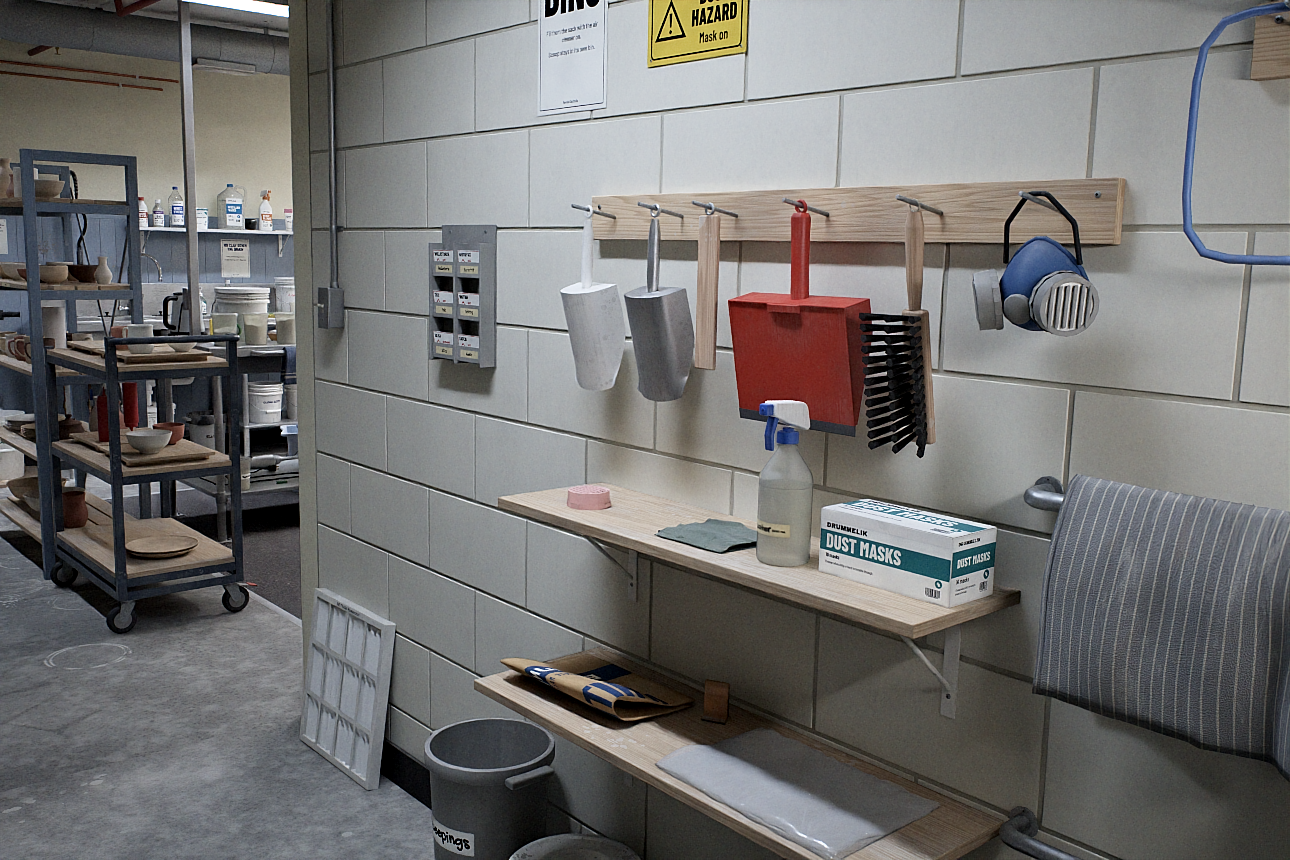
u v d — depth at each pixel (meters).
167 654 3.832
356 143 2.845
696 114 1.941
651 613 2.140
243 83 7.521
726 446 1.951
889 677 1.728
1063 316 1.359
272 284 7.796
